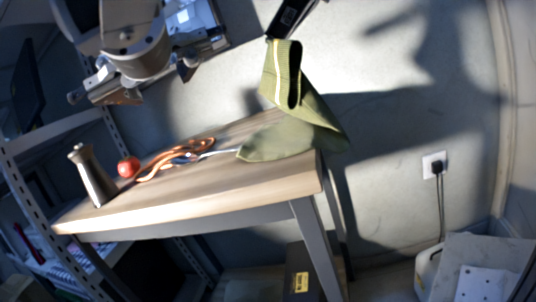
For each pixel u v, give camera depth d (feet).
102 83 0.578
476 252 0.895
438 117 1.849
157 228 0.994
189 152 1.240
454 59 1.609
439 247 1.799
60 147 2.727
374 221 2.419
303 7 0.691
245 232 2.770
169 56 0.603
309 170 0.647
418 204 2.248
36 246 2.072
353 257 2.693
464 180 2.042
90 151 1.087
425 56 1.661
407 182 2.165
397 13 1.565
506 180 1.780
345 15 1.656
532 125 1.276
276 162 0.793
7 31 1.236
